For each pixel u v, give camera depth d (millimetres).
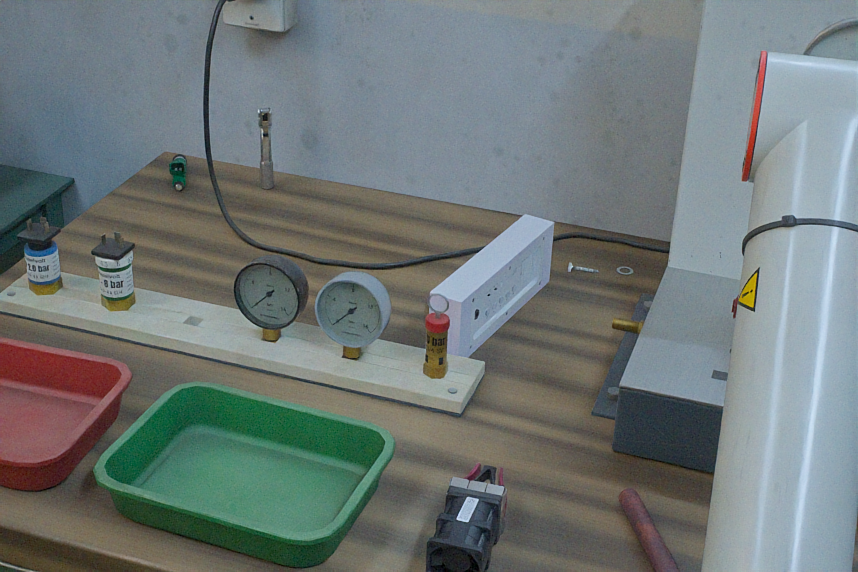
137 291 1260
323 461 1060
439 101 1438
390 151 1487
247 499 1016
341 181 1526
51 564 989
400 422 1116
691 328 1128
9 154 1669
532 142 1424
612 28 1337
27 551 992
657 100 1356
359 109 1475
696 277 1206
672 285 1192
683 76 1336
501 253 1240
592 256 1384
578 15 1342
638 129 1377
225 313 1230
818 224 733
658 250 1395
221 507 1007
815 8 1074
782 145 766
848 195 740
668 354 1091
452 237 1412
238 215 1441
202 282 1311
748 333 731
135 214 1435
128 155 1609
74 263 1336
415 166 1485
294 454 1067
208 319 1220
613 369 1190
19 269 1322
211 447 1072
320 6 1432
